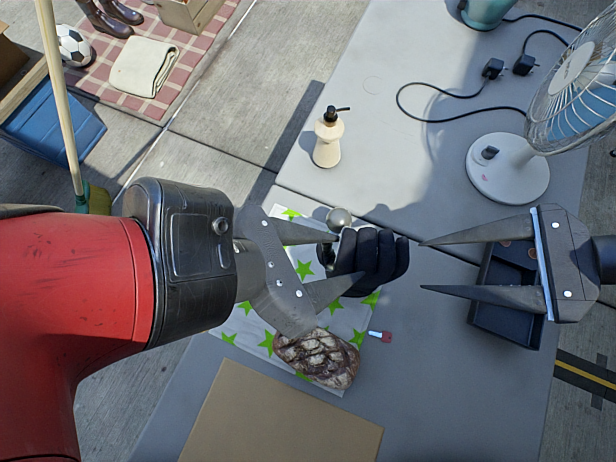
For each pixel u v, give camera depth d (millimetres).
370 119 730
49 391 86
